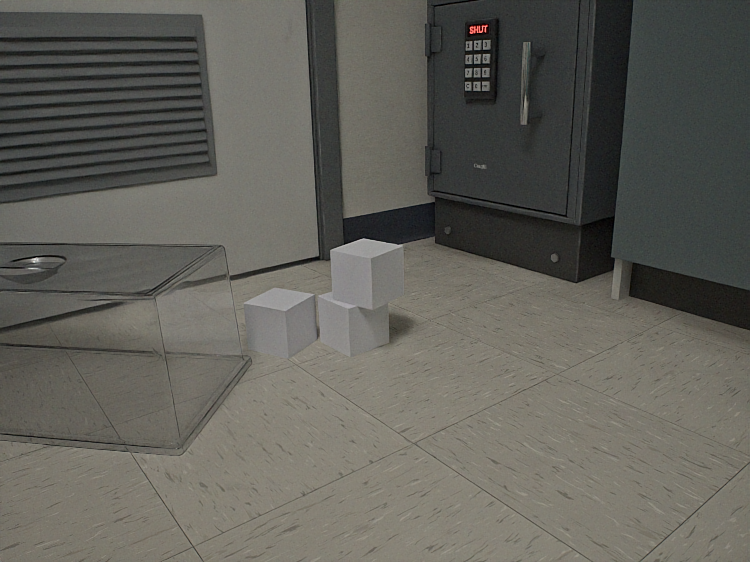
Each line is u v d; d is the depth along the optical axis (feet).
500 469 2.454
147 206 4.314
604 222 4.613
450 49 4.991
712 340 3.554
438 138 5.329
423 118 5.642
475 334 3.739
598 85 4.116
